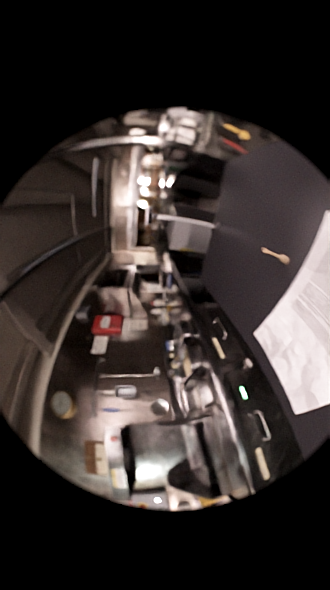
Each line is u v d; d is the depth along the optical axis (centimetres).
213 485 18.9
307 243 16.7
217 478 20.3
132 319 144.4
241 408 35.1
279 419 28.9
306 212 14.0
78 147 21.3
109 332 122.7
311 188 9.6
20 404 37.3
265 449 20.3
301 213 15.4
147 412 73.6
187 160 54.8
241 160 25.1
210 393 42.9
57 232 103.3
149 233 734.1
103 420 61.2
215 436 34.0
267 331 31.5
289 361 22.8
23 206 38.1
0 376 28.4
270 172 17.7
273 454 17.6
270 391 39.8
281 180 16.0
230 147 34.1
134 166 176.4
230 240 46.4
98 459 35.9
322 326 15.2
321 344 14.9
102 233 270.7
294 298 22.7
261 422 29.5
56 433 38.9
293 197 15.5
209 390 43.9
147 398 82.2
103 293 115.3
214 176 71.4
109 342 115.2
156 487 28.5
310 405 13.2
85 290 174.2
